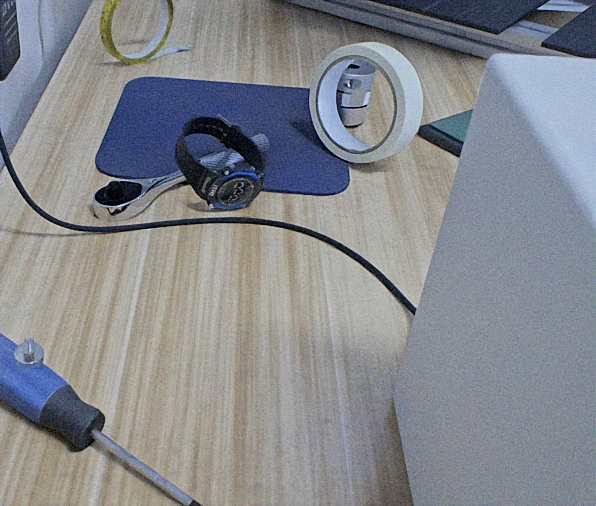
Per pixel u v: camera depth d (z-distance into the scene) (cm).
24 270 52.6
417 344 39.1
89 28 90.3
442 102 76.5
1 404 42.7
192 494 38.3
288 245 55.9
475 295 31.0
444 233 35.9
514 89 29.0
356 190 62.4
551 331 23.9
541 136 26.0
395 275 53.3
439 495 33.7
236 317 49.3
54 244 55.1
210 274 52.8
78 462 39.7
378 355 46.8
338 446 41.0
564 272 23.3
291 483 39.0
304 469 39.7
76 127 69.9
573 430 22.0
